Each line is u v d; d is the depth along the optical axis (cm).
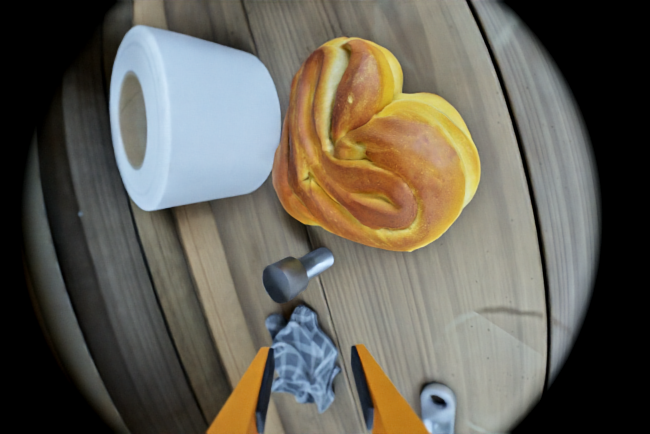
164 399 26.6
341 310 23.8
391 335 20.9
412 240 14.2
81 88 25.2
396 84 15.0
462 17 13.1
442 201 12.6
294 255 26.2
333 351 24.3
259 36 22.9
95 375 20.4
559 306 13.0
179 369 28.7
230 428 6.0
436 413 18.6
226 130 19.2
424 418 19.4
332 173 15.5
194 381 29.6
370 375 8.1
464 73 13.9
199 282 31.1
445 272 17.2
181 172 18.2
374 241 15.9
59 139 23.2
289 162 17.8
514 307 14.7
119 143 22.9
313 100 16.0
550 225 12.8
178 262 31.2
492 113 13.5
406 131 12.5
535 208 13.4
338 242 22.3
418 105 13.1
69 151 23.9
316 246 24.0
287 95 22.4
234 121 19.5
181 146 17.0
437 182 12.3
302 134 16.8
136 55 17.2
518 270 14.3
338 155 15.1
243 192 26.8
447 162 12.2
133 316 26.3
